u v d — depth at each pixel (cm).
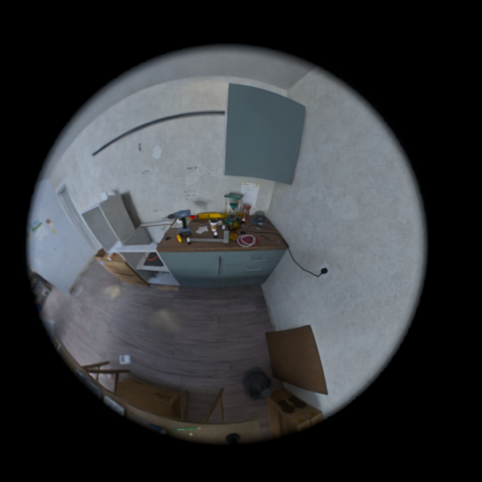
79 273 87.8
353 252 25.7
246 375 47.8
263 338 85.3
